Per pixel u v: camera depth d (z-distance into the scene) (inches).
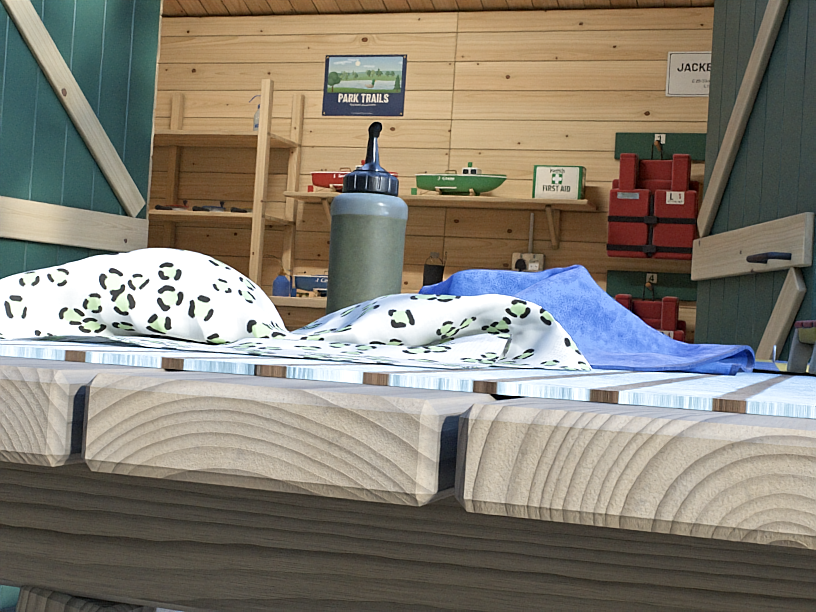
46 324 26.01
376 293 42.57
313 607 20.08
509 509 14.07
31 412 15.95
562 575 18.86
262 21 255.74
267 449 14.93
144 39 145.38
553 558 18.92
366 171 43.11
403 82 245.75
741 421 14.13
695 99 228.31
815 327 42.50
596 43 234.33
